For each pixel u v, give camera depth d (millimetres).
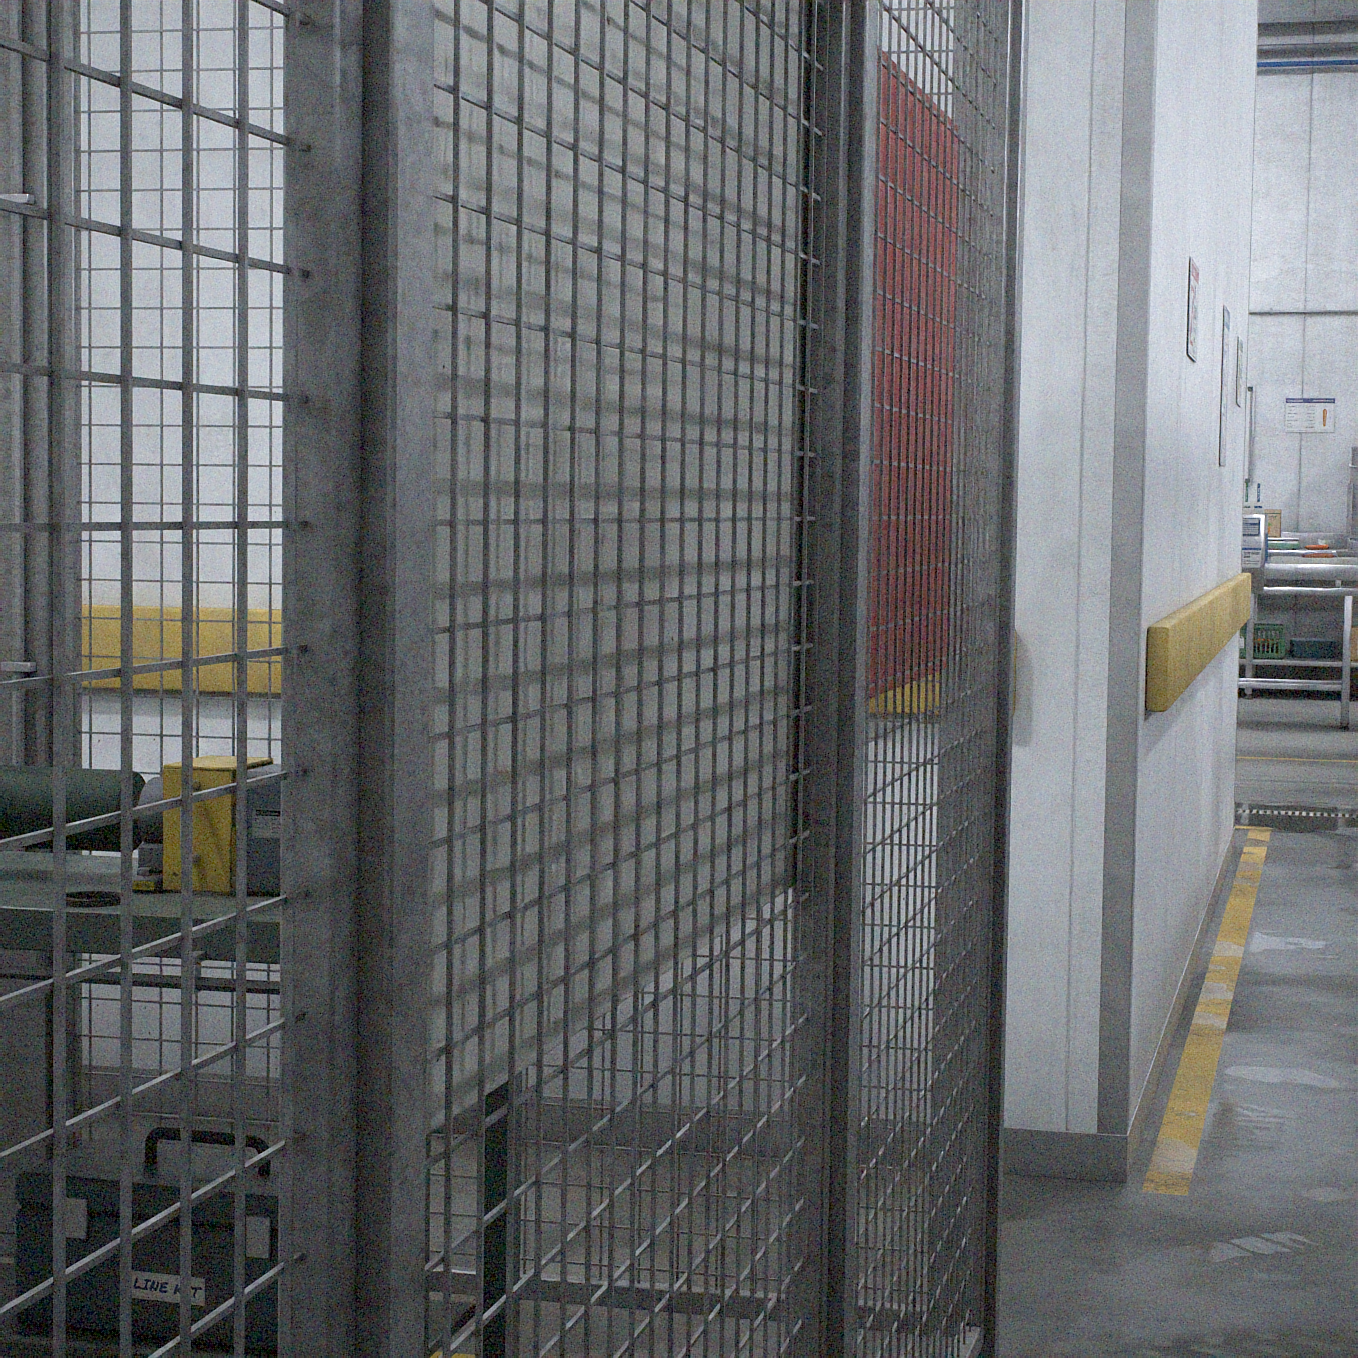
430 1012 1311
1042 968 4555
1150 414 4606
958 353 3214
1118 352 4459
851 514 2181
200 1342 2918
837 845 2201
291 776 1074
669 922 1779
